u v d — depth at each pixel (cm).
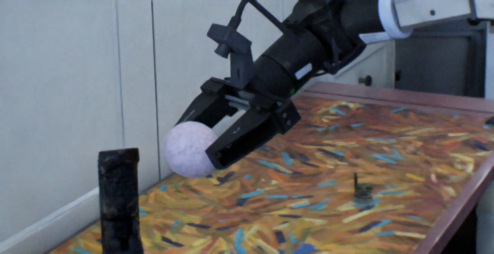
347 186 150.0
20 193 127.4
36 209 130.6
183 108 161.6
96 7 138.9
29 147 128.2
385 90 202.1
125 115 146.4
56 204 134.4
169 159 100.4
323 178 153.8
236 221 138.6
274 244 130.5
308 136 174.6
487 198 189.3
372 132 175.3
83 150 138.9
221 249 129.7
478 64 304.9
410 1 100.1
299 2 110.7
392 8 101.9
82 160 138.9
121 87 145.2
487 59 224.9
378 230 133.6
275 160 162.9
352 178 153.3
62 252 130.8
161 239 133.6
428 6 98.8
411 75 300.4
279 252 128.0
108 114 143.7
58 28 131.6
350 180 152.5
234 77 104.6
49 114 131.4
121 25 143.5
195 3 163.7
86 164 139.8
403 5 100.8
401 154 163.3
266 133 100.5
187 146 99.1
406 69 301.0
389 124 179.5
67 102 134.7
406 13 100.7
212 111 107.0
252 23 183.2
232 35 101.0
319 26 107.1
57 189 134.3
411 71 300.0
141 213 142.9
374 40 104.6
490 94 226.1
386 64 252.0
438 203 142.0
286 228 135.5
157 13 152.0
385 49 251.1
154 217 141.2
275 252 128.1
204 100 108.0
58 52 132.0
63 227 135.0
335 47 107.3
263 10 104.5
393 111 187.3
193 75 165.0
